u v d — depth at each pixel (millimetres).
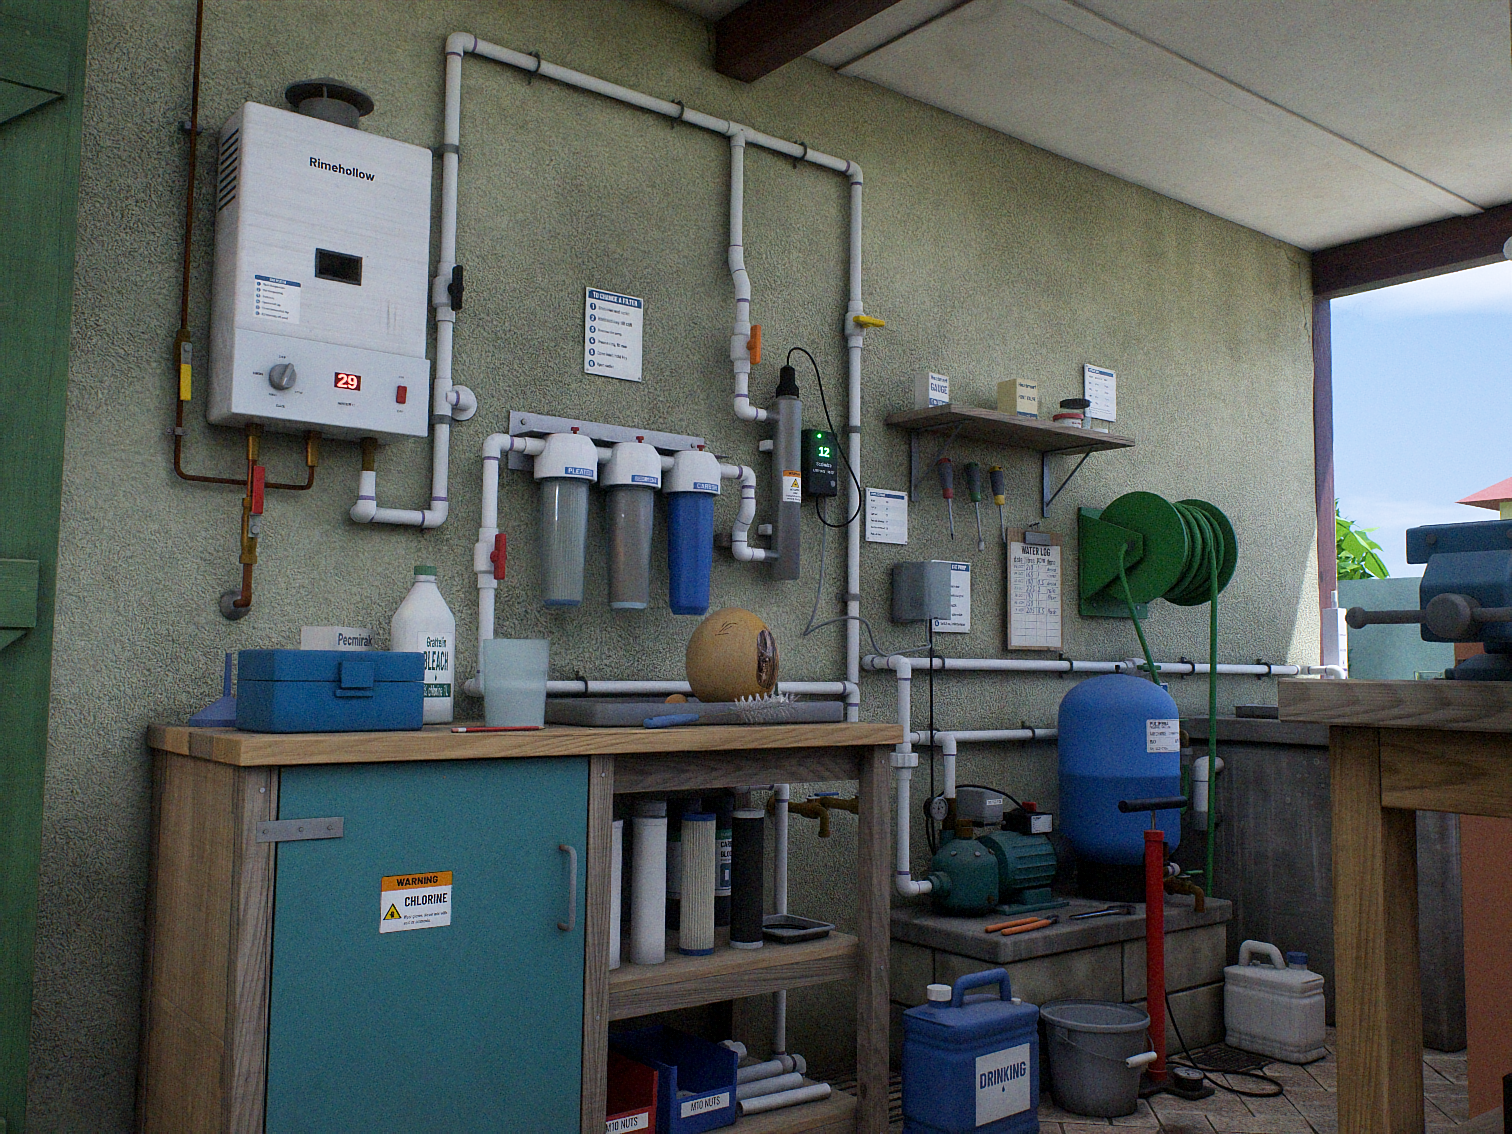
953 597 3331
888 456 3229
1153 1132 2616
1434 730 1113
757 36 2842
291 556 2315
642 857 2308
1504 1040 2189
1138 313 3898
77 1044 2064
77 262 2130
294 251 2194
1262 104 3346
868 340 3210
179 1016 1951
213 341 2217
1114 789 3247
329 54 2409
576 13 2746
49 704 2067
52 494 1952
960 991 2548
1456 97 3316
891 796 3172
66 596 2091
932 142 3395
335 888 1844
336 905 1844
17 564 1899
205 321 2248
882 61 3160
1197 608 4001
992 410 3476
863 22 2971
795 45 2828
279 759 1785
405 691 2023
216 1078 1806
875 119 3270
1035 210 3635
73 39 2006
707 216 2927
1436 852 3243
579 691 2615
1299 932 3505
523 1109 2002
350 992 1849
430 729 2092
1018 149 3604
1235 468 4172
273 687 1893
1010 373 3530
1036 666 3468
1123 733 3252
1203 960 3239
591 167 2745
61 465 1961
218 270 2220
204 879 1904
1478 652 2257
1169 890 3236
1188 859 3779
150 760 2152
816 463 3020
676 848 2603
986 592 3421
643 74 2843
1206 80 3215
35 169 1963
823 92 3169
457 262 2546
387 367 2274
